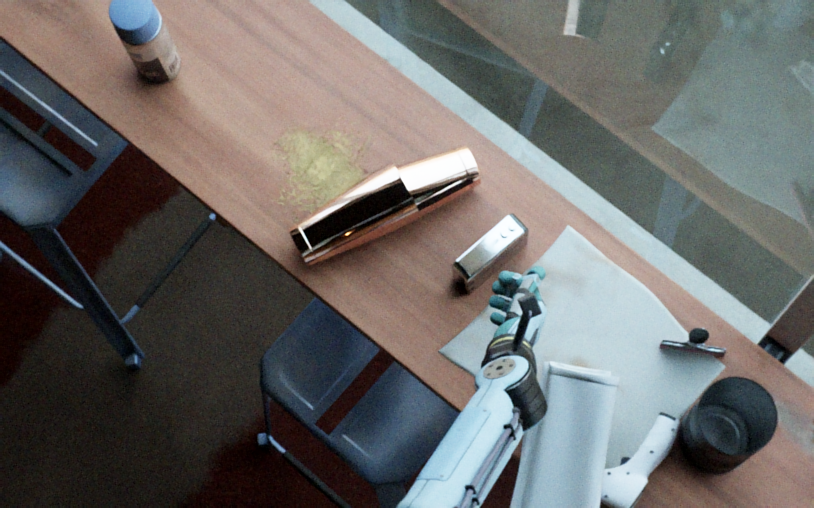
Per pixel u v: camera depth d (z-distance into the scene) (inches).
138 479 129.51
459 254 89.44
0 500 129.67
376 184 87.25
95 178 105.46
